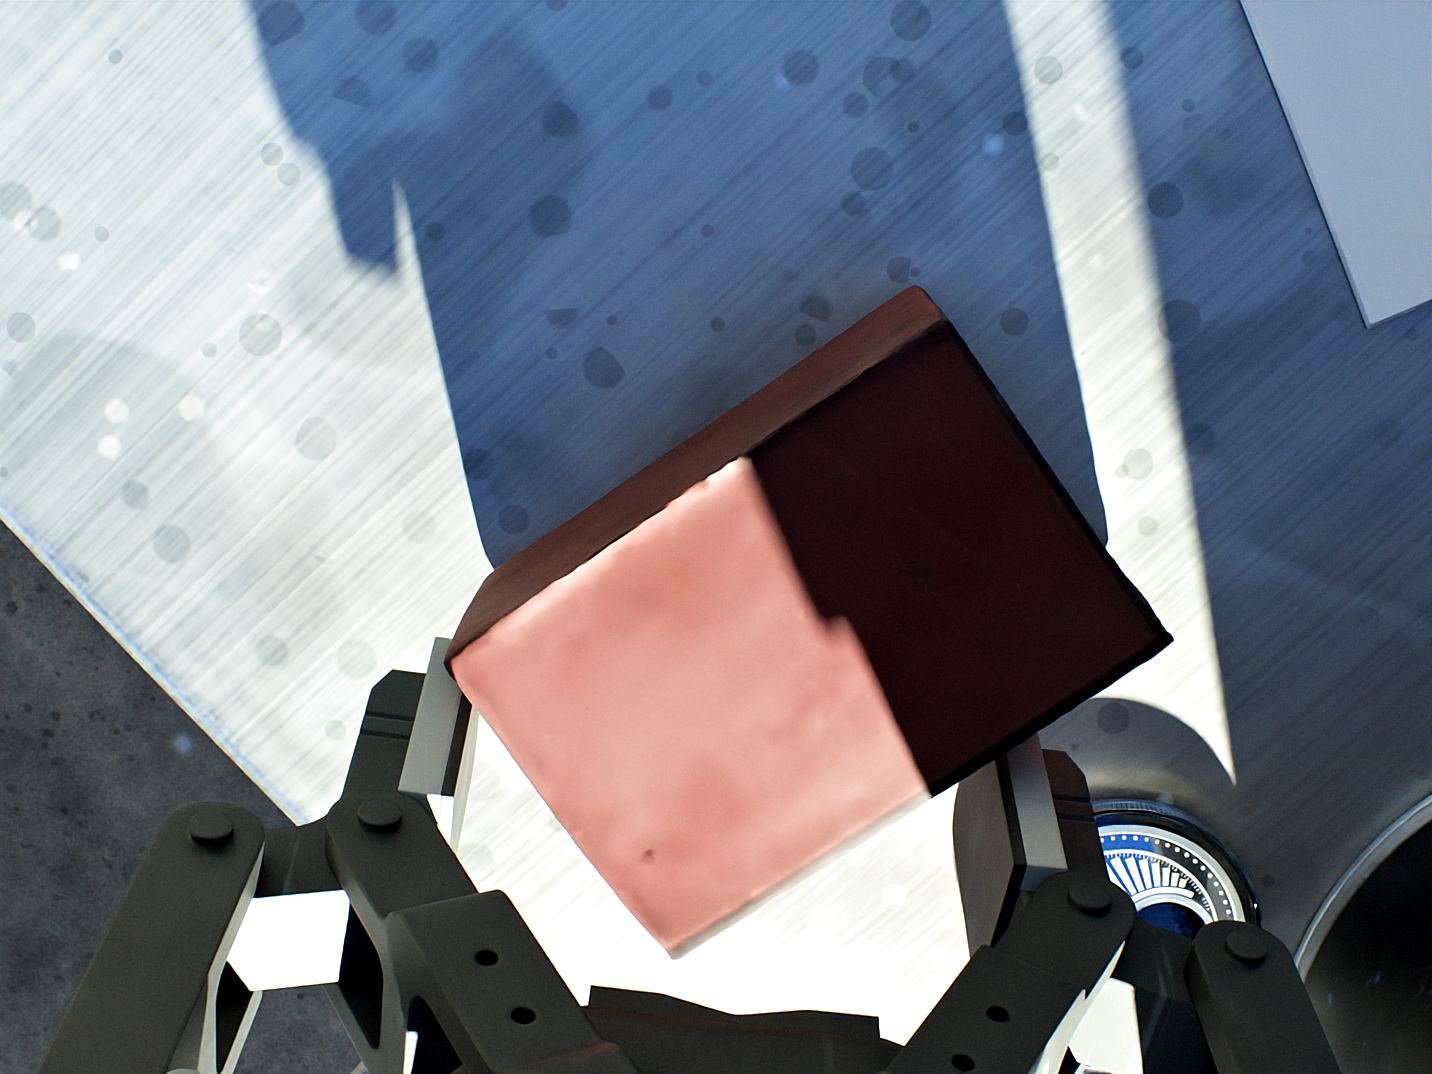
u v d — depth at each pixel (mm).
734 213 282
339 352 287
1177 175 279
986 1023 202
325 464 291
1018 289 283
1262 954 224
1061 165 279
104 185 283
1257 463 287
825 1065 202
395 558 293
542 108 279
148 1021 191
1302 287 282
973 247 282
